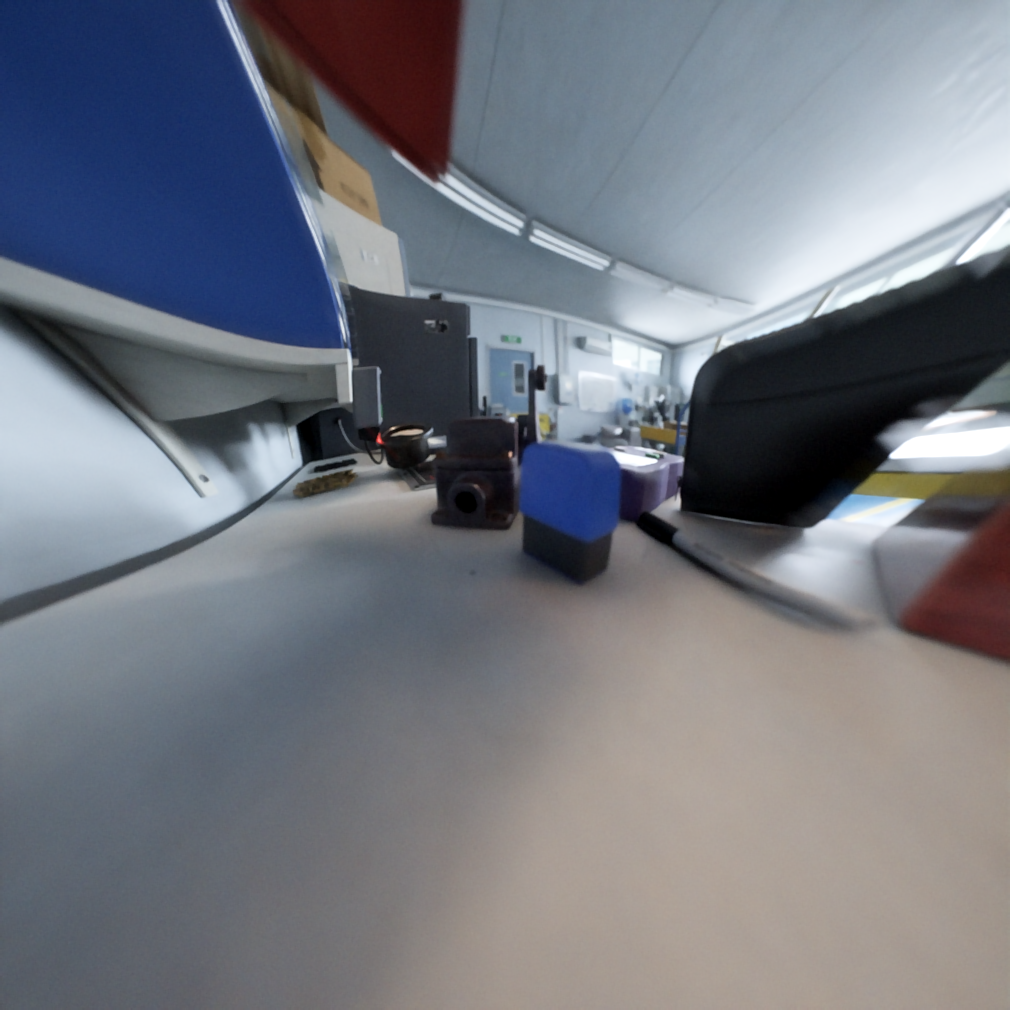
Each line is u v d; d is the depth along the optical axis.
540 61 1.713
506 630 0.125
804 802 0.066
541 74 1.742
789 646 0.102
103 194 0.191
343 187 1.031
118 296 0.198
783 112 2.183
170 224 0.198
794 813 0.065
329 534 0.224
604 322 4.863
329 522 0.250
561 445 0.151
